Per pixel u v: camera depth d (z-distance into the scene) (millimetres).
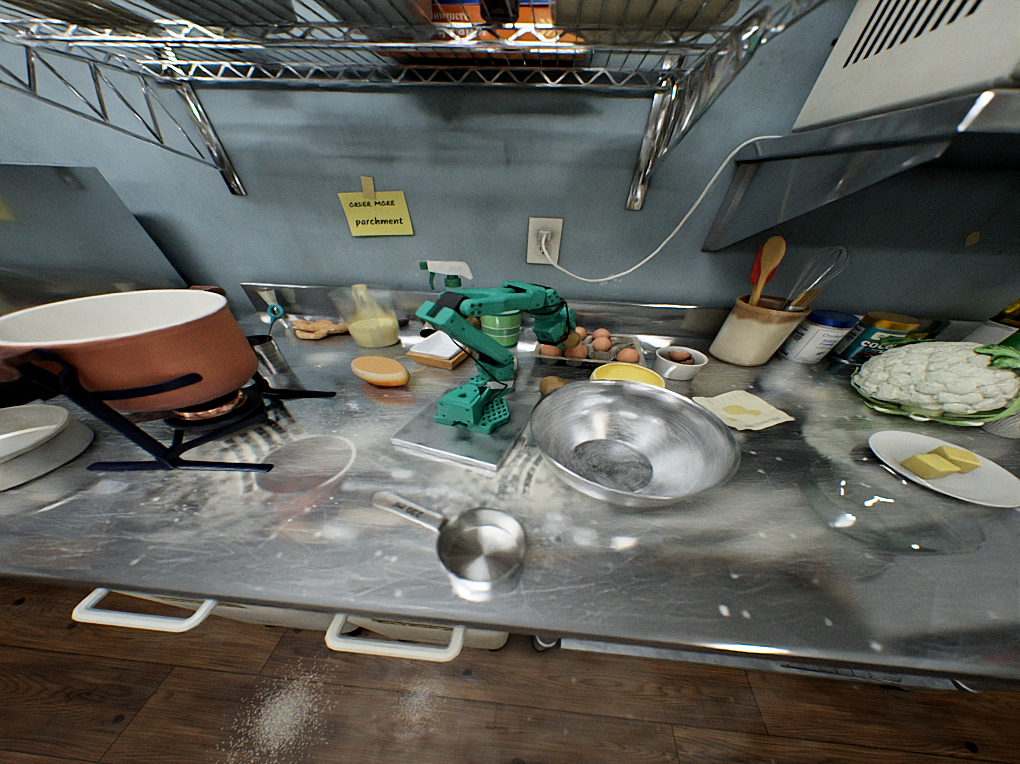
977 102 244
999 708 805
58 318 353
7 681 793
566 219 680
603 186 631
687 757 720
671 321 792
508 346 727
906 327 638
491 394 499
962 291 720
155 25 401
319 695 788
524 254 742
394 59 526
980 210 608
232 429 438
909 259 681
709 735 750
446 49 451
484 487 396
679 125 435
